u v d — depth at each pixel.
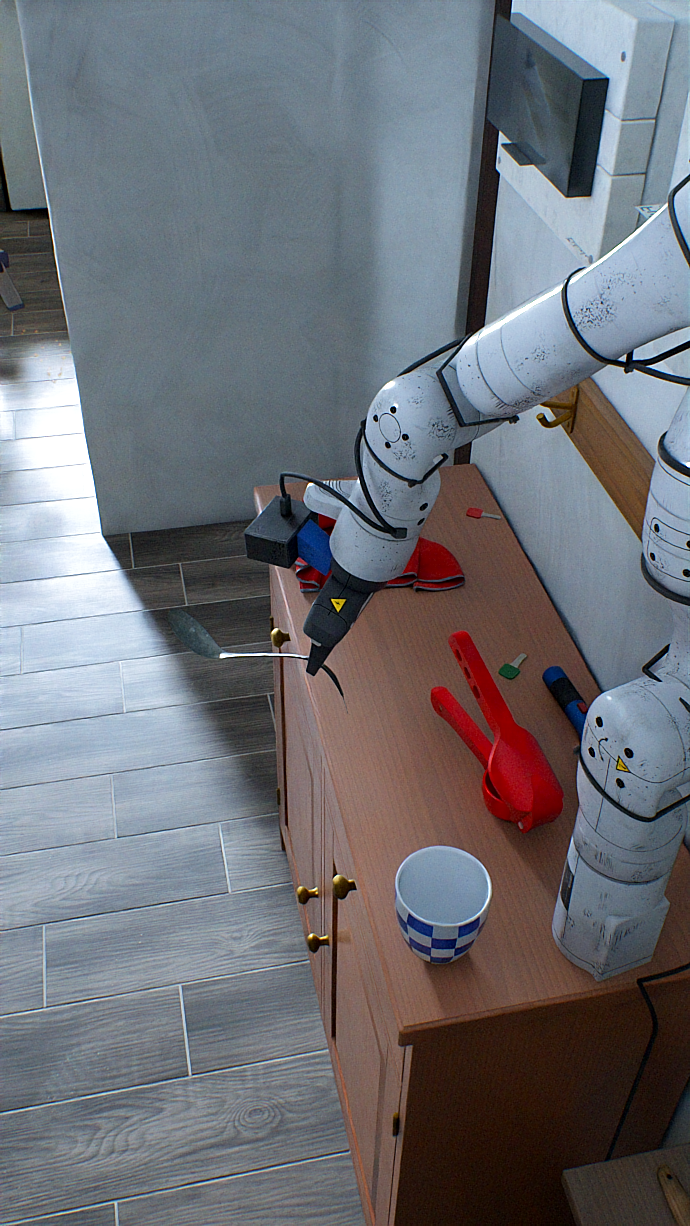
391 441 0.879
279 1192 1.723
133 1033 1.919
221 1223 1.688
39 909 2.106
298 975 2.008
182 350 2.703
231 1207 1.706
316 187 2.519
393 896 1.129
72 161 2.369
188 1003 1.963
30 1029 1.922
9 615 2.747
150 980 1.996
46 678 2.580
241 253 2.579
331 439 2.953
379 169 2.513
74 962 2.022
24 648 2.657
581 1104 1.229
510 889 1.137
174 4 2.220
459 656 1.215
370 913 1.114
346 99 2.398
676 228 0.647
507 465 1.615
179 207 2.479
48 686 2.560
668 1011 1.129
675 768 0.870
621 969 1.061
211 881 2.159
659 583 0.812
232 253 2.574
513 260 1.485
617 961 1.046
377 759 1.269
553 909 1.120
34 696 2.535
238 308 2.664
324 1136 1.790
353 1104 1.596
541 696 1.350
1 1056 1.884
